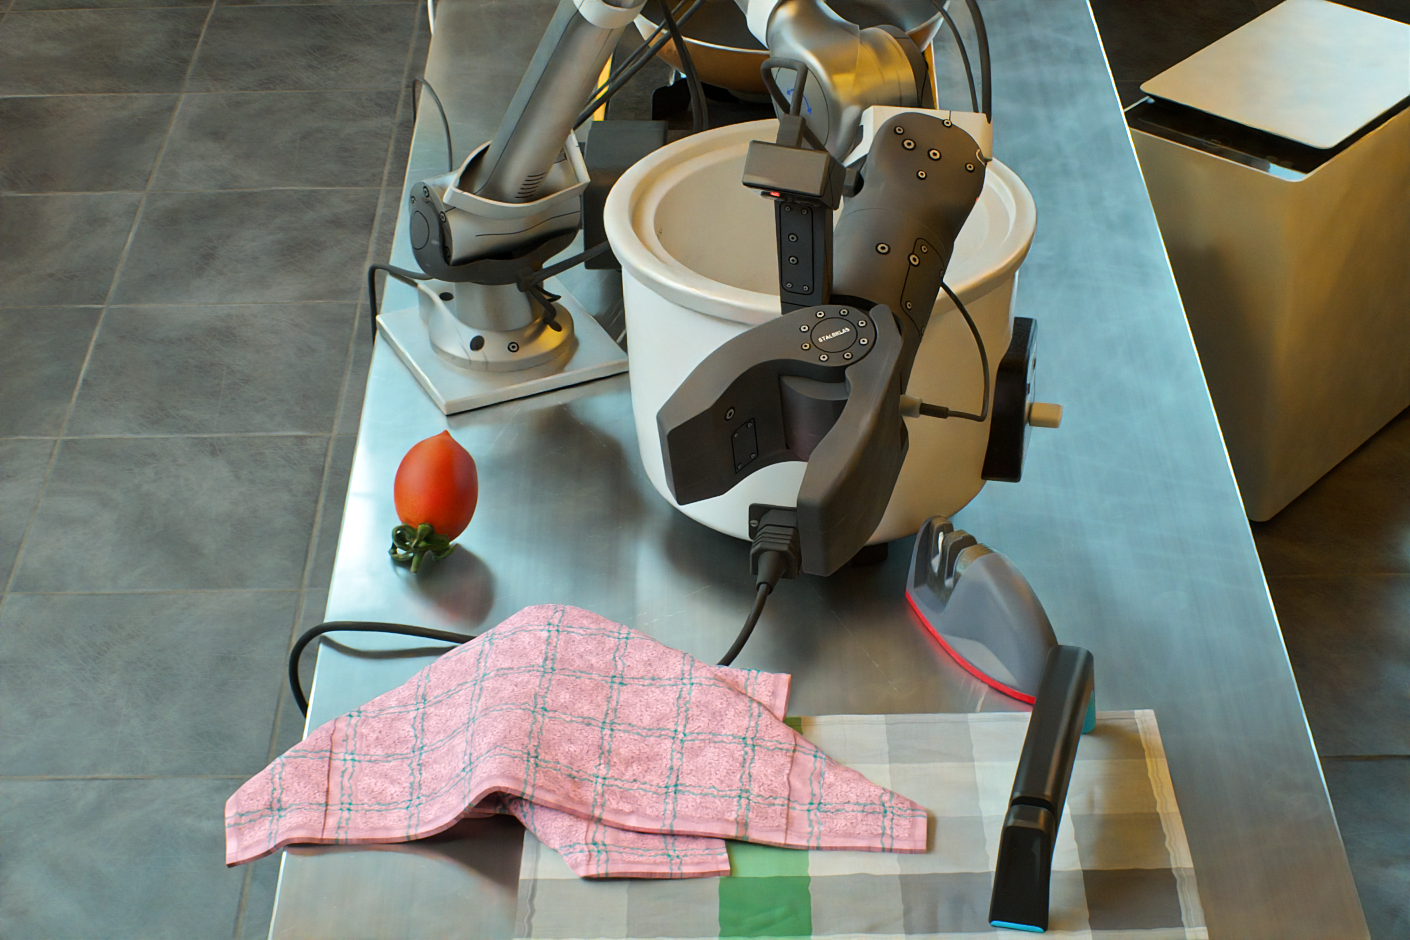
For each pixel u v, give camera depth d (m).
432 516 1.888
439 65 2.587
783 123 1.468
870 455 1.475
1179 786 1.703
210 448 3.586
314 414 3.654
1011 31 2.647
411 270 2.255
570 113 1.945
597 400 2.085
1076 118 2.488
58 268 3.994
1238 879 1.630
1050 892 1.620
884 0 2.393
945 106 2.509
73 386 3.717
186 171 4.251
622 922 1.601
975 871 1.635
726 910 1.609
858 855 1.648
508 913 1.609
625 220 1.854
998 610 1.773
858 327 1.509
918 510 1.866
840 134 1.617
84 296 3.924
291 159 4.282
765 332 1.512
